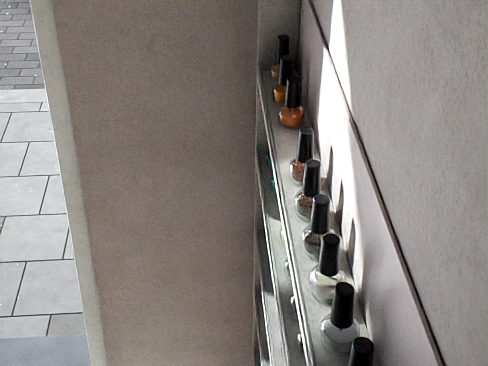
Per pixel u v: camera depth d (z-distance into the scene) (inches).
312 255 27.67
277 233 37.23
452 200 16.47
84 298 59.40
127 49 42.68
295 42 38.87
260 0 37.47
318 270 25.92
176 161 47.34
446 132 16.69
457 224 16.22
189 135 46.21
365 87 24.49
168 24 41.85
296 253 27.77
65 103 48.99
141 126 45.73
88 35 42.11
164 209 49.58
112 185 48.30
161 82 43.98
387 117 21.77
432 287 18.17
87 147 46.52
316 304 25.64
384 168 22.33
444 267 17.21
